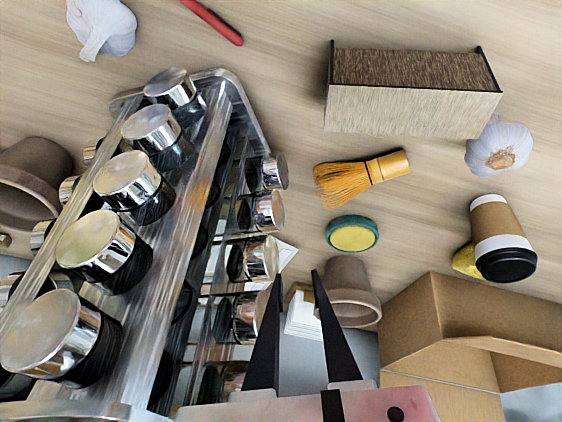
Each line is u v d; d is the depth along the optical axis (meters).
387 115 0.330
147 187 0.269
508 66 0.364
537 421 0.945
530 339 0.648
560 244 0.577
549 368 0.711
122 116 0.413
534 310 0.690
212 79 0.380
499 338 0.506
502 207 0.481
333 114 0.334
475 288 0.679
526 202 0.511
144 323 0.231
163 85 0.338
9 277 0.317
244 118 0.414
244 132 0.430
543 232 0.558
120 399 0.205
